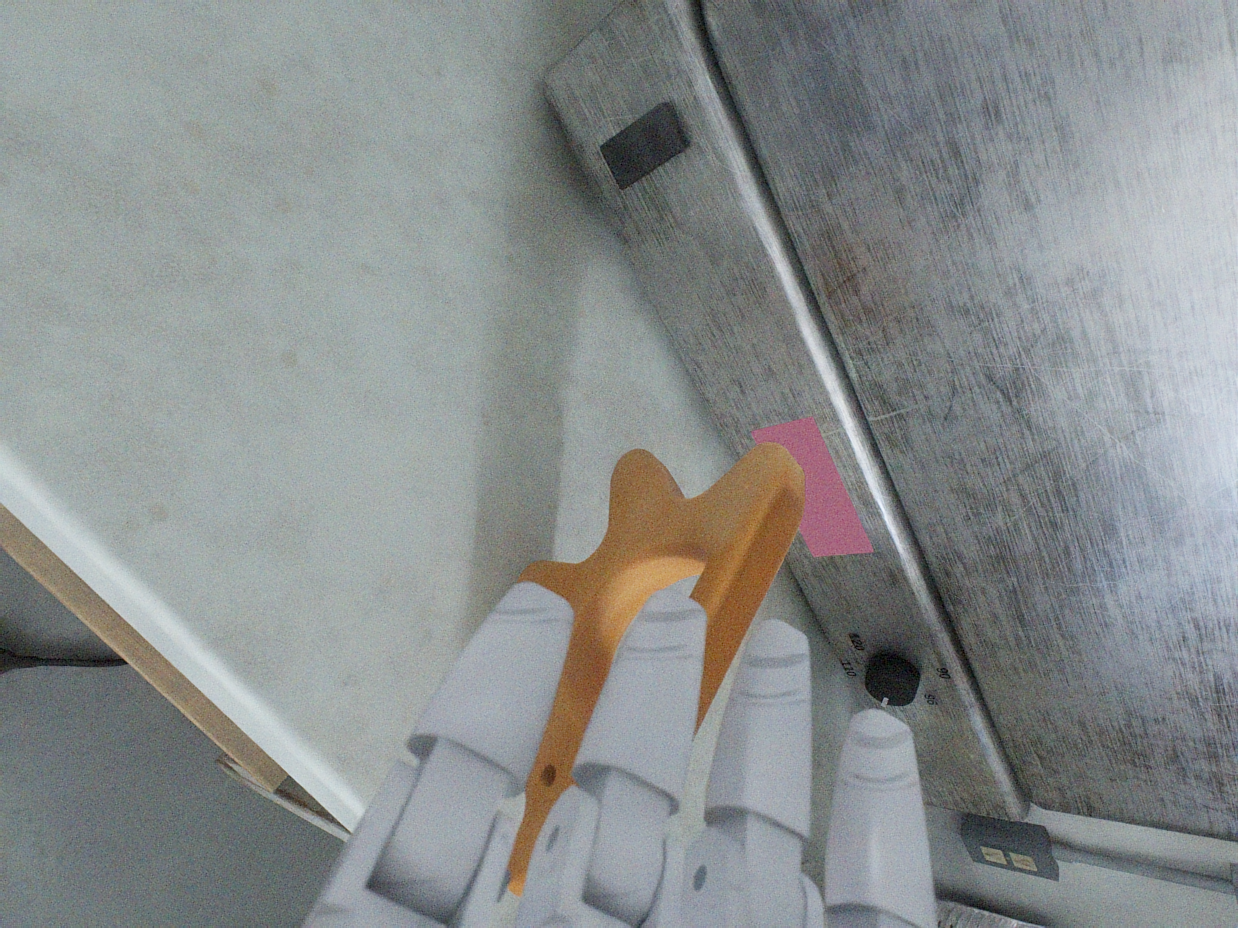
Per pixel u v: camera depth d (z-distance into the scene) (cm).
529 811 13.5
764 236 21.1
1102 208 16.3
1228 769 24.4
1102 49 14.6
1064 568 22.8
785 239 21.2
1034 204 16.9
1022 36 15.1
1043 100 15.6
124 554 12.4
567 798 7.3
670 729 7.8
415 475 17.3
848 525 26.4
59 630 74.1
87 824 73.3
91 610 58.5
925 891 8.1
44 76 12.6
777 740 8.6
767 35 17.7
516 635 7.4
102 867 73.6
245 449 14.3
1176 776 25.8
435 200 19.3
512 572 19.2
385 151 18.2
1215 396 17.5
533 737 6.9
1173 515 19.9
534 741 6.9
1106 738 26.4
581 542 21.6
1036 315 18.5
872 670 29.6
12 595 71.6
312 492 15.2
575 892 6.1
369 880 5.6
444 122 20.0
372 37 18.5
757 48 18.0
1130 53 14.4
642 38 19.3
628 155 21.0
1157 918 92.5
